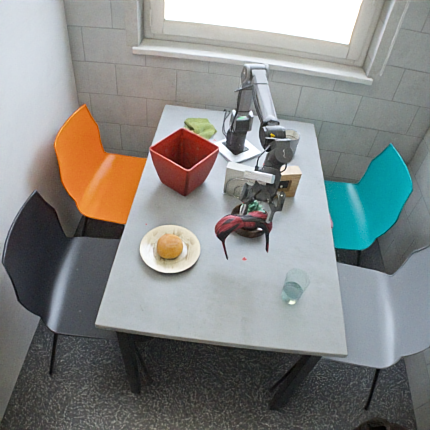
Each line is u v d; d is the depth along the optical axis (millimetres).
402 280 1525
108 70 1873
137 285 1197
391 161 1738
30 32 1399
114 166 1989
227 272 1256
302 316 1165
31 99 1505
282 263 1296
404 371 1821
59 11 1608
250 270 1268
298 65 1752
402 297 1498
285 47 1770
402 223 2100
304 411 1670
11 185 1450
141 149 2229
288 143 1141
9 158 1406
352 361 1356
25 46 1382
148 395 1673
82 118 1765
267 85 1276
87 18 1680
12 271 1200
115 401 1642
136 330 1096
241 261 1290
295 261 1306
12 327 1582
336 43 1742
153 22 1743
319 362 1835
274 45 1769
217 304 1174
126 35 1718
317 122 1974
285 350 1095
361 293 1584
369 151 2067
